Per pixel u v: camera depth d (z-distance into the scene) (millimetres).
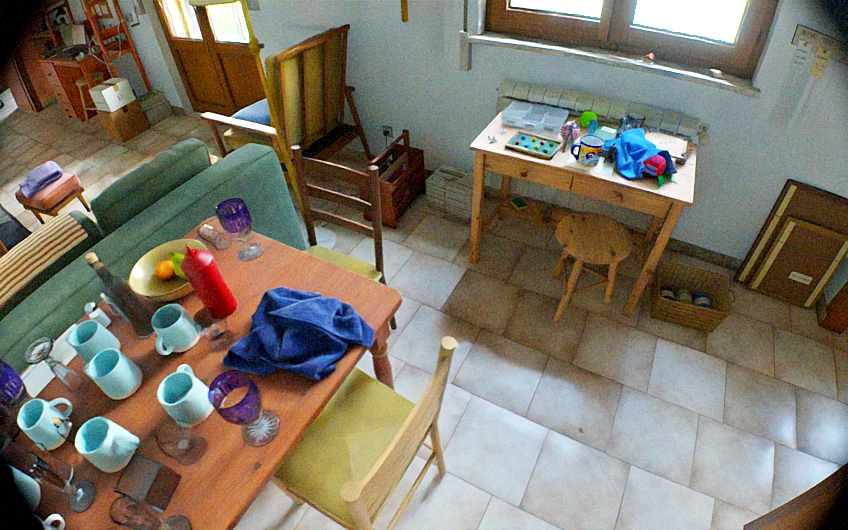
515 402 1672
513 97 2137
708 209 2026
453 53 2169
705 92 1697
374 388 1245
